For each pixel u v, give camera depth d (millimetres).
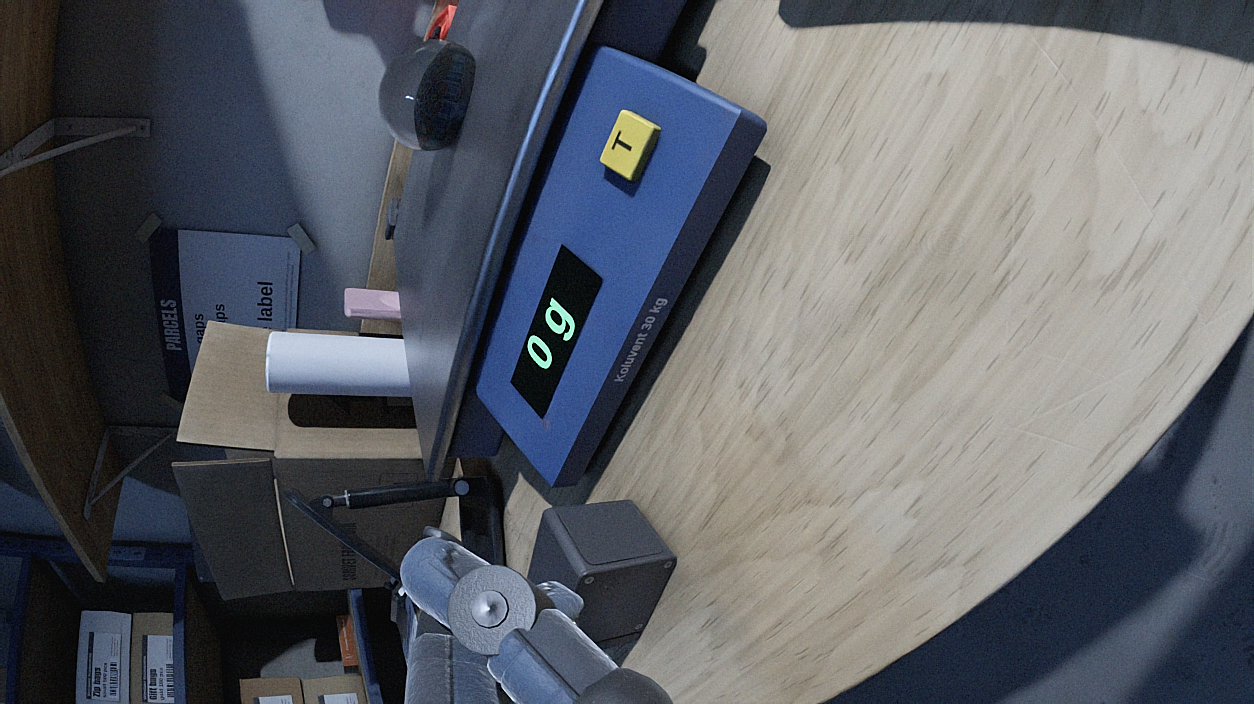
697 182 148
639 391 206
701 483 173
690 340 181
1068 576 654
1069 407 81
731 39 166
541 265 200
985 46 91
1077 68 73
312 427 378
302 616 1144
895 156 115
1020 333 90
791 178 144
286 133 475
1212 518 453
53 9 219
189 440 303
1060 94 78
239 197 494
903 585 109
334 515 410
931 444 107
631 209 166
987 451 95
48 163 315
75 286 429
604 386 191
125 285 473
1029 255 88
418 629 100
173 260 491
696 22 182
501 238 201
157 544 766
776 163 149
